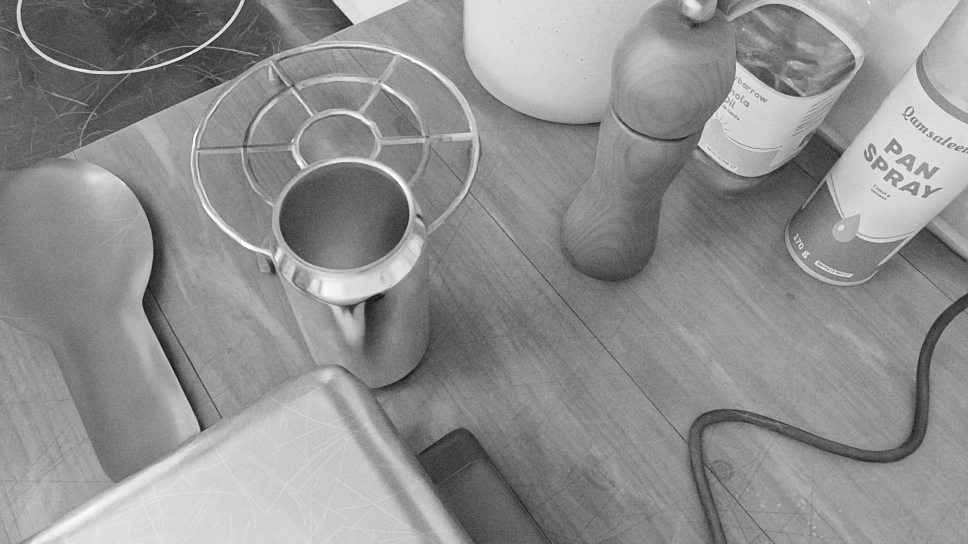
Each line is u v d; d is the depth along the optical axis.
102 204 0.415
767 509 0.347
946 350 0.393
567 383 0.376
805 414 0.372
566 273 0.410
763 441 0.364
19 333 0.380
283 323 0.388
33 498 0.338
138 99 0.542
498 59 0.440
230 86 0.444
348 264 0.377
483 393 0.372
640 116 0.295
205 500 0.237
